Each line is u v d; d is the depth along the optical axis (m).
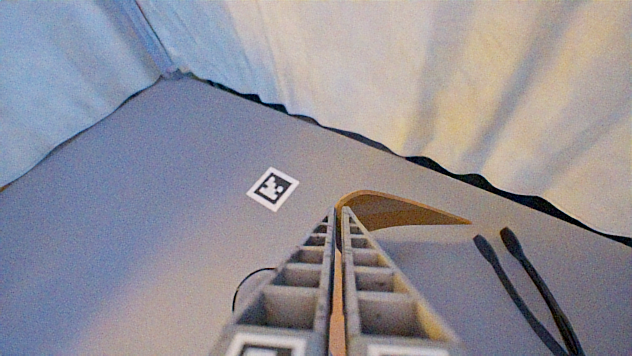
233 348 0.057
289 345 0.058
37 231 0.594
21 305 0.490
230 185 0.595
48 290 0.501
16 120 0.687
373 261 0.104
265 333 0.061
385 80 0.475
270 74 0.672
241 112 0.749
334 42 0.474
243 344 0.058
